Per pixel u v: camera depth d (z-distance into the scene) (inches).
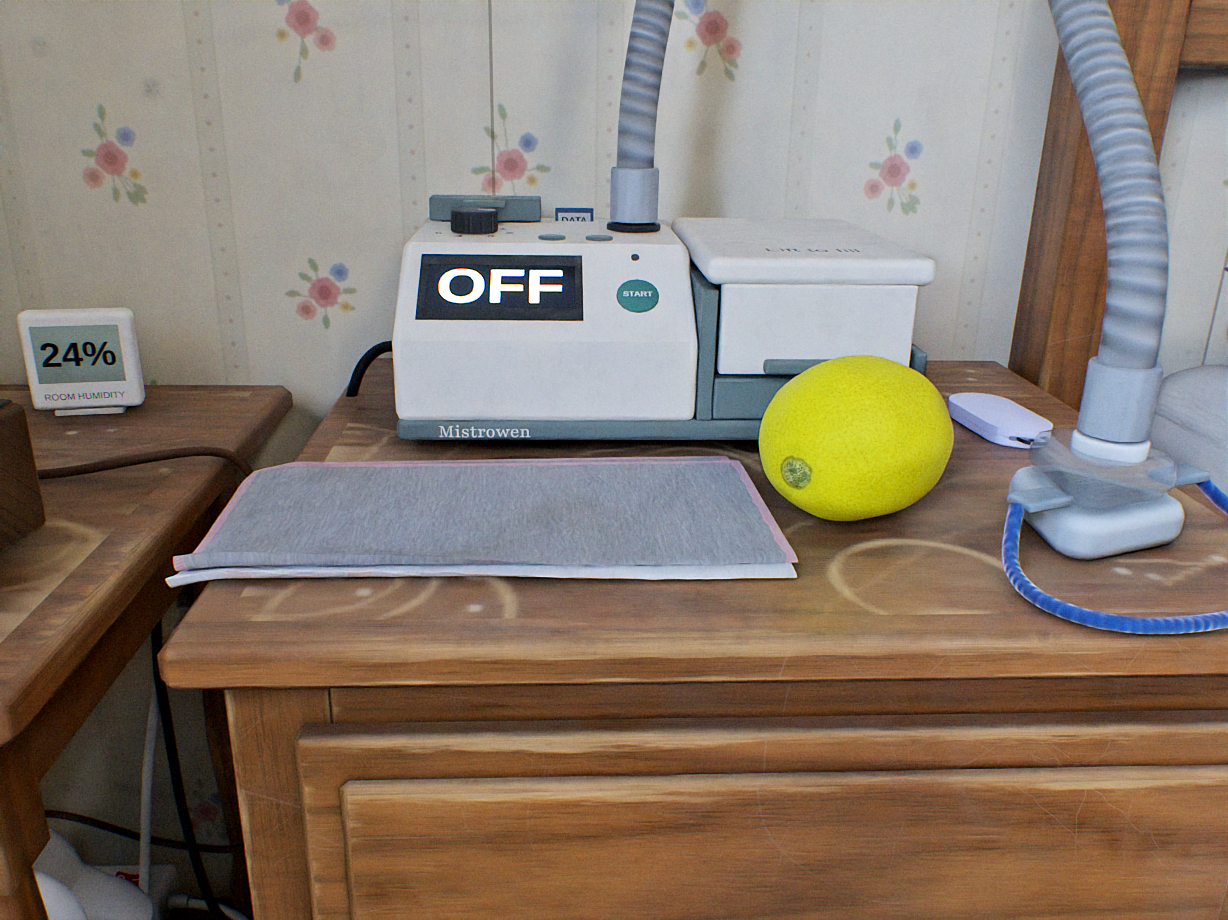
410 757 14.24
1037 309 27.38
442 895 14.81
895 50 26.42
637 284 20.41
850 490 16.18
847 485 16.12
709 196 27.45
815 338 19.83
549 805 14.36
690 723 14.60
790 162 27.25
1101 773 14.77
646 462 19.85
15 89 25.63
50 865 23.10
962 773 14.67
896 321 19.80
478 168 26.88
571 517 17.17
